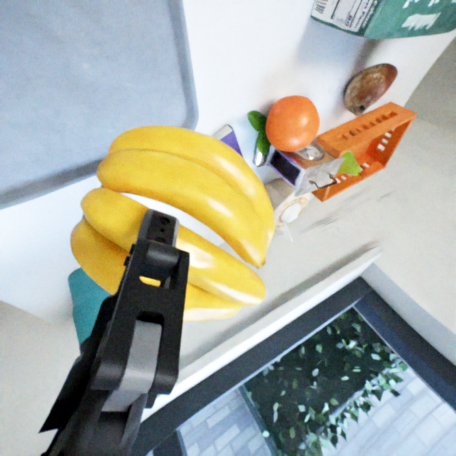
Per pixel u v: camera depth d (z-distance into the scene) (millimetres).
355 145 617
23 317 672
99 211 168
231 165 202
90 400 93
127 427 94
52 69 303
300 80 503
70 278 532
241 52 402
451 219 871
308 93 538
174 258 116
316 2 410
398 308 761
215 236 735
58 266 509
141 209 171
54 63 300
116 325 85
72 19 288
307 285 726
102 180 185
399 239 821
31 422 556
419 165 1039
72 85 319
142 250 110
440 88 1157
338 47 497
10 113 313
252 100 477
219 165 199
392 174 1007
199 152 194
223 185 181
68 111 334
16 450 541
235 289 196
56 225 444
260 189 217
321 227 849
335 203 914
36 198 394
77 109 338
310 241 815
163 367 84
